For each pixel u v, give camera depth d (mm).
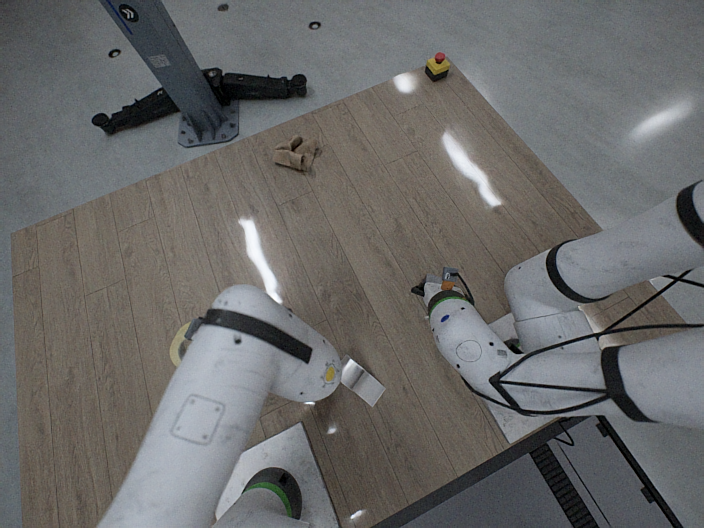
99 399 816
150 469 243
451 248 912
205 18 2671
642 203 1776
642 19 2334
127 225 1012
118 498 240
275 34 2533
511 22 2410
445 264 895
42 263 979
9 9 2916
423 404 765
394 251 920
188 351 304
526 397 473
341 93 2242
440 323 546
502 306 841
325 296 882
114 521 226
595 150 1928
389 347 819
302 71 2352
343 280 896
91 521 717
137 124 2255
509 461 713
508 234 917
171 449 248
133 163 2121
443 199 974
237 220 993
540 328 578
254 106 2248
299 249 941
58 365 856
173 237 984
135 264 957
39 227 1031
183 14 2713
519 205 950
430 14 2505
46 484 751
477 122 1079
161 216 1016
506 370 495
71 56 2595
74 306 918
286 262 928
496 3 2505
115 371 841
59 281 952
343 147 1075
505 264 884
